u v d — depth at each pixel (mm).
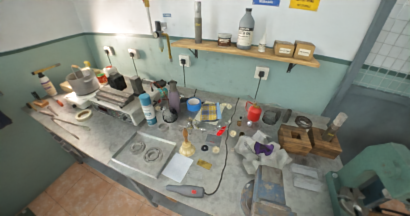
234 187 551
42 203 1015
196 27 794
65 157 1298
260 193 427
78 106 880
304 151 654
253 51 750
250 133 798
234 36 859
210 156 669
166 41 1032
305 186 543
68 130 744
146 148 685
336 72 771
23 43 838
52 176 1178
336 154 628
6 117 776
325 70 788
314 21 675
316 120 878
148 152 641
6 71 782
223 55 954
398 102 675
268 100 1035
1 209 850
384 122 783
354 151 987
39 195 1063
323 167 619
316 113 962
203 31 903
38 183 1056
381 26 537
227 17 809
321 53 746
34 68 939
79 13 1140
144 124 826
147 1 848
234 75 1012
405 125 736
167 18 927
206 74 1084
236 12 778
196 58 1033
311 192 527
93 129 767
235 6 762
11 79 814
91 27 1190
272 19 739
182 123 847
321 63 775
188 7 844
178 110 898
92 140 703
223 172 604
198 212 977
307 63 658
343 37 663
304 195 519
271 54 720
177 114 913
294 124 867
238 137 772
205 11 828
